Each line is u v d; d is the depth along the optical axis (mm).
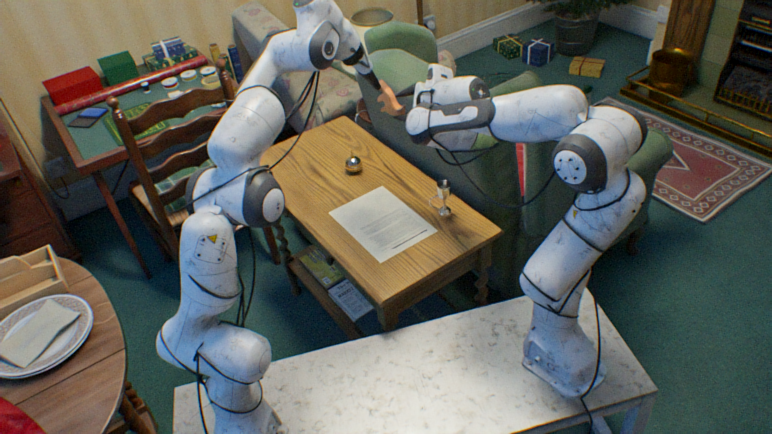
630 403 1466
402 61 1939
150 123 2047
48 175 3009
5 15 2574
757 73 3331
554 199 1851
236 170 1168
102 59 2795
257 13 2819
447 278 1781
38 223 2631
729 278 2465
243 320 1241
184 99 2062
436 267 1658
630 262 2582
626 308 2392
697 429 1979
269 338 2435
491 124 1226
